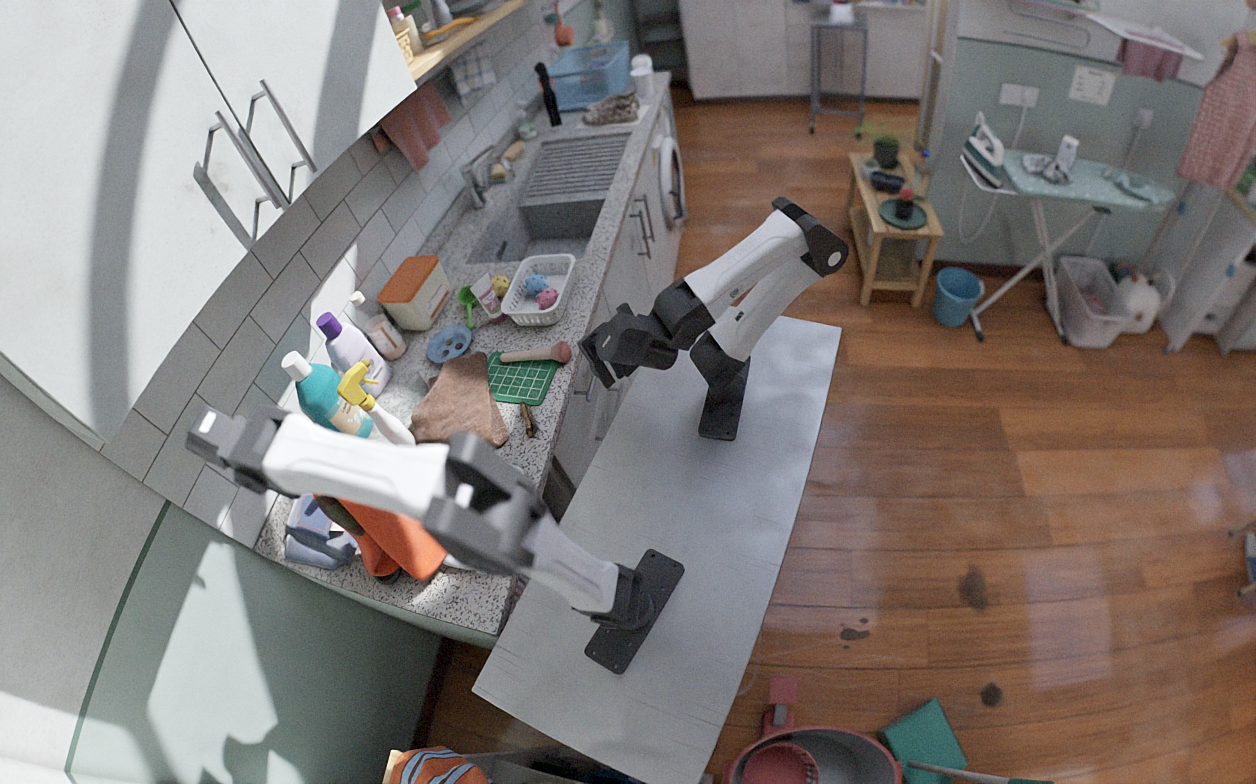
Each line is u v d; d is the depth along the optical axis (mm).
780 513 772
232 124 524
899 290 2199
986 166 1433
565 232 1772
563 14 2336
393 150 1244
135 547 590
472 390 1048
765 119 3545
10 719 282
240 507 822
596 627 711
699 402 941
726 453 862
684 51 3979
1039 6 1145
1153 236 1634
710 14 3221
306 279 998
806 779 1017
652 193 1895
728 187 2991
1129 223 1644
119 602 539
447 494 408
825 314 2194
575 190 1680
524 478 454
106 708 457
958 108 1570
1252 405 1282
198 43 437
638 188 1672
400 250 1320
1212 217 1260
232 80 506
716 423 893
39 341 305
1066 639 1119
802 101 3683
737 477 829
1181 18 890
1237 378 1389
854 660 1300
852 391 1913
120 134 367
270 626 865
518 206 1713
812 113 3159
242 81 522
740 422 895
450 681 1477
